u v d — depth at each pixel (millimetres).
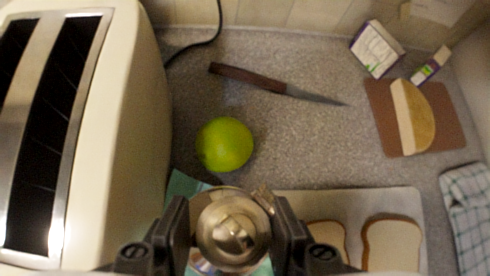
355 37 458
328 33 447
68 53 171
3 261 96
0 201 107
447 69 491
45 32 151
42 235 139
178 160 324
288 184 335
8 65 158
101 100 141
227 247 99
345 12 395
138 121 165
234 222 93
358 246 306
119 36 159
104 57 151
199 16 388
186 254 106
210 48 397
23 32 167
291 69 406
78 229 113
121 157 139
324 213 316
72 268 105
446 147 401
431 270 315
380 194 338
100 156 129
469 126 439
